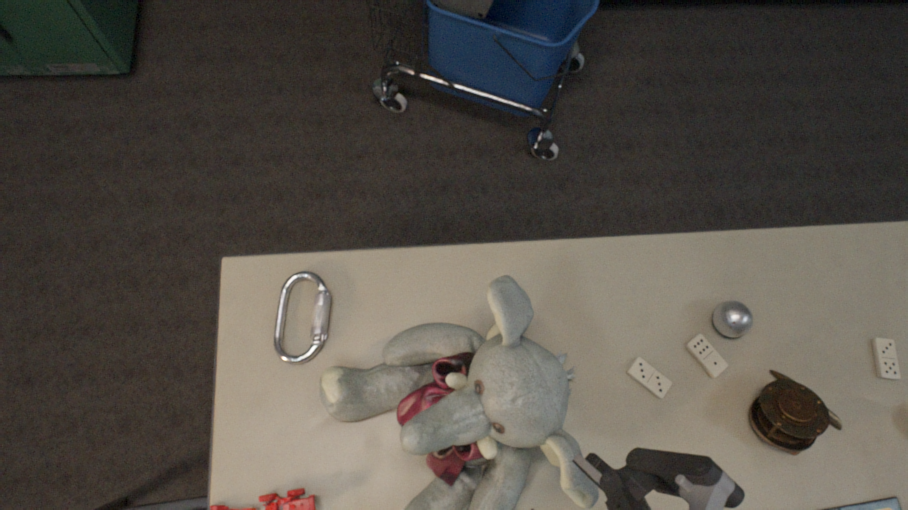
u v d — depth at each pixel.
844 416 0.663
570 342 0.666
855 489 0.637
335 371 0.589
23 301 1.355
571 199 1.564
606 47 1.749
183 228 1.447
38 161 1.476
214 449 0.597
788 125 1.707
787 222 1.595
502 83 1.394
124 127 1.528
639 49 1.757
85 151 1.496
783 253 0.728
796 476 0.636
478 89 1.424
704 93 1.721
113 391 1.304
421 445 0.443
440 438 0.459
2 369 1.301
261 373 0.626
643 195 1.587
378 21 1.712
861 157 1.689
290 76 1.623
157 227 1.442
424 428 0.449
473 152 1.589
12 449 1.248
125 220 1.442
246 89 1.597
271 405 0.616
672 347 0.674
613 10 1.800
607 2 1.792
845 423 0.661
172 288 1.394
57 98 1.540
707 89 1.727
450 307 0.669
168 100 1.566
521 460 0.536
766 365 0.676
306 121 1.579
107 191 1.464
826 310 0.706
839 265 0.729
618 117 1.667
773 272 0.718
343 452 0.606
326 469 0.599
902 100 1.774
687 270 0.709
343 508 0.588
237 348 0.633
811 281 0.718
